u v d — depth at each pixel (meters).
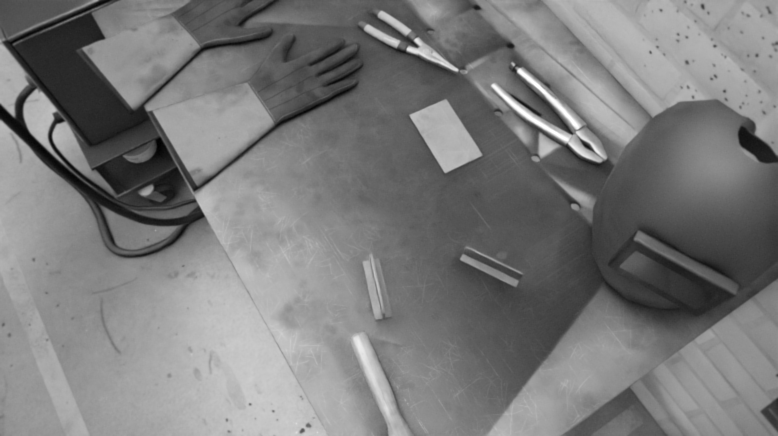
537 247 0.954
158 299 1.784
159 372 1.700
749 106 0.898
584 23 1.122
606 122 1.049
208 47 1.102
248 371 1.704
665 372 1.489
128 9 1.134
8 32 1.272
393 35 1.118
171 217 1.889
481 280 0.931
